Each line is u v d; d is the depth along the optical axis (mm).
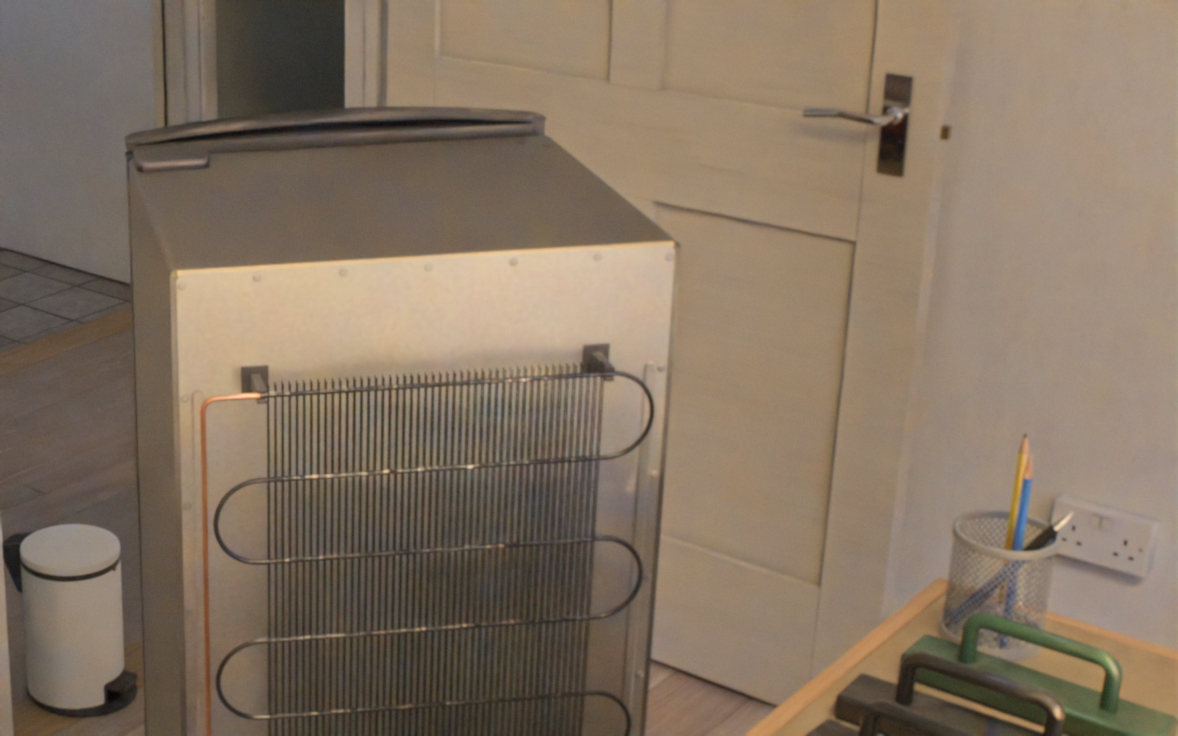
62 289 5386
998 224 2818
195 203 1953
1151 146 2625
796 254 2918
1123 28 2612
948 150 2846
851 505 2942
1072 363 2787
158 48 5076
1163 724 1386
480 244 1781
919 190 2730
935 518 3015
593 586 1881
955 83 2811
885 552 2918
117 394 4619
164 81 5293
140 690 3316
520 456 1789
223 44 5061
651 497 1852
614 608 1891
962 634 1482
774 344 2986
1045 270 2782
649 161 3054
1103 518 2770
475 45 3264
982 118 2795
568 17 3111
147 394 2074
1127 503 2778
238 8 5070
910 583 3077
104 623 3214
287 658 1892
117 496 4071
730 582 3145
